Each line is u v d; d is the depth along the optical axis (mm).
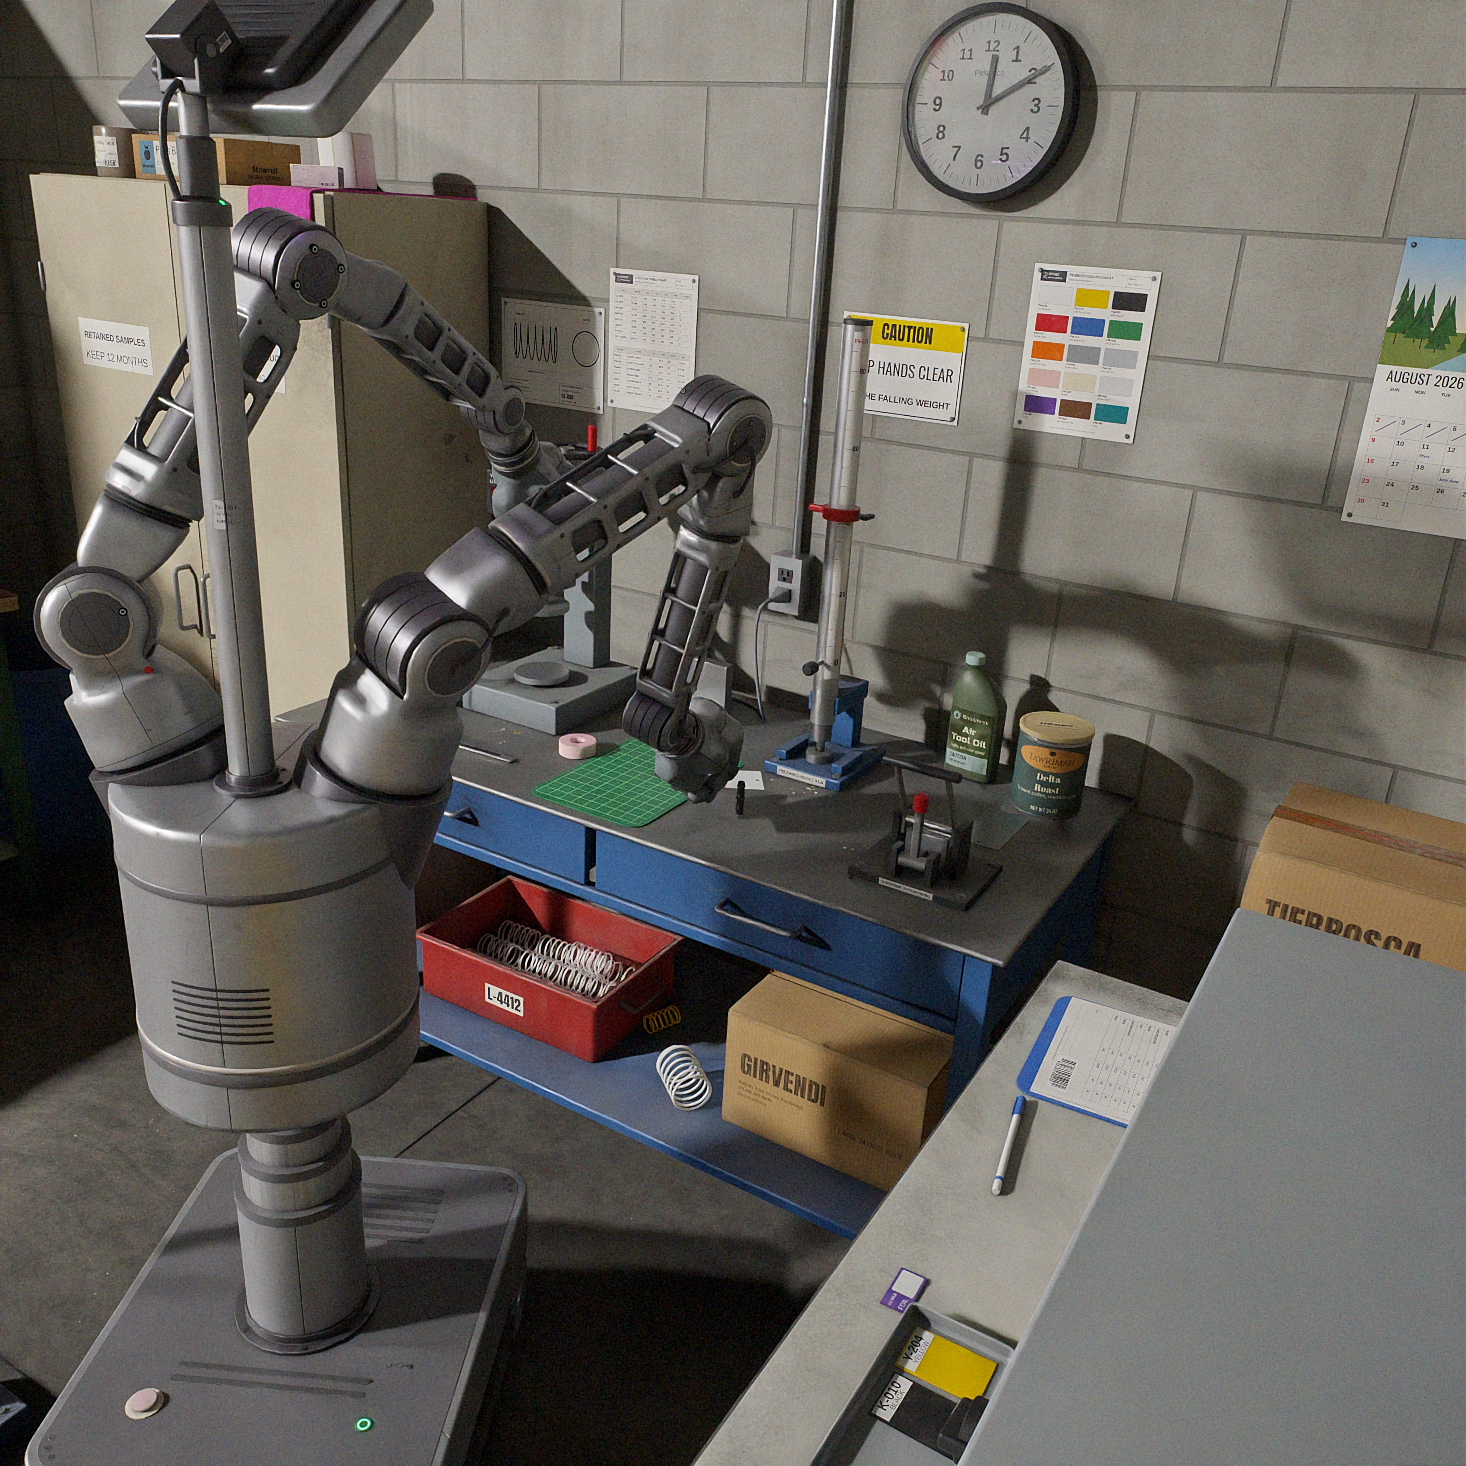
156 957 1509
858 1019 2365
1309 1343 566
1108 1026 1589
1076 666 2389
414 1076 2844
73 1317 2191
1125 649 2332
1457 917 1752
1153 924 2461
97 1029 2932
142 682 1517
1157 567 2259
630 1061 2615
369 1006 1595
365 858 1525
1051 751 2225
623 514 1607
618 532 1600
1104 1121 1424
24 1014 2968
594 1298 2296
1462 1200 658
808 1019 2356
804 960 2038
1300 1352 561
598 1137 2694
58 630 1481
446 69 2716
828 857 2085
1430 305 1935
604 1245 2415
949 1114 1420
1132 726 2367
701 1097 2522
